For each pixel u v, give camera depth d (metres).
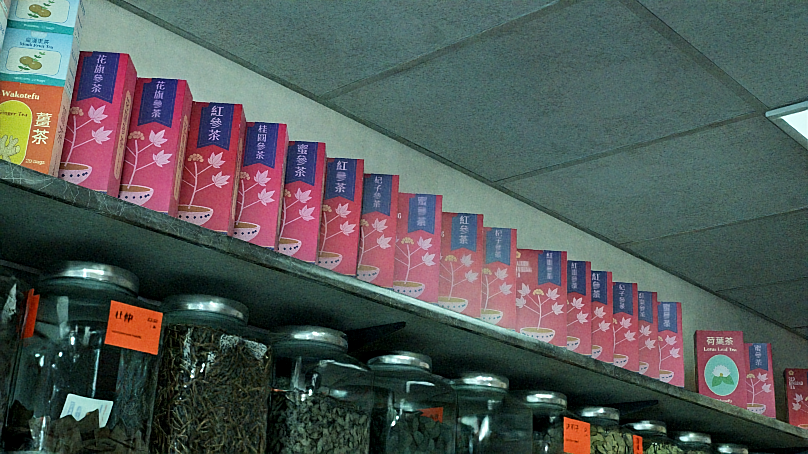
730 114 2.172
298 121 2.162
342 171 1.772
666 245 3.015
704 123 2.220
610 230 2.916
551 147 2.385
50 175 1.307
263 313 1.856
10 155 1.326
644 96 2.114
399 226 1.902
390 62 2.033
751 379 2.885
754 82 2.031
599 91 2.103
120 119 1.433
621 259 3.055
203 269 1.602
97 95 1.433
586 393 2.448
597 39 1.904
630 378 2.266
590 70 2.020
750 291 3.423
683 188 2.583
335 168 1.773
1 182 1.267
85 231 1.448
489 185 2.624
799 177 2.476
